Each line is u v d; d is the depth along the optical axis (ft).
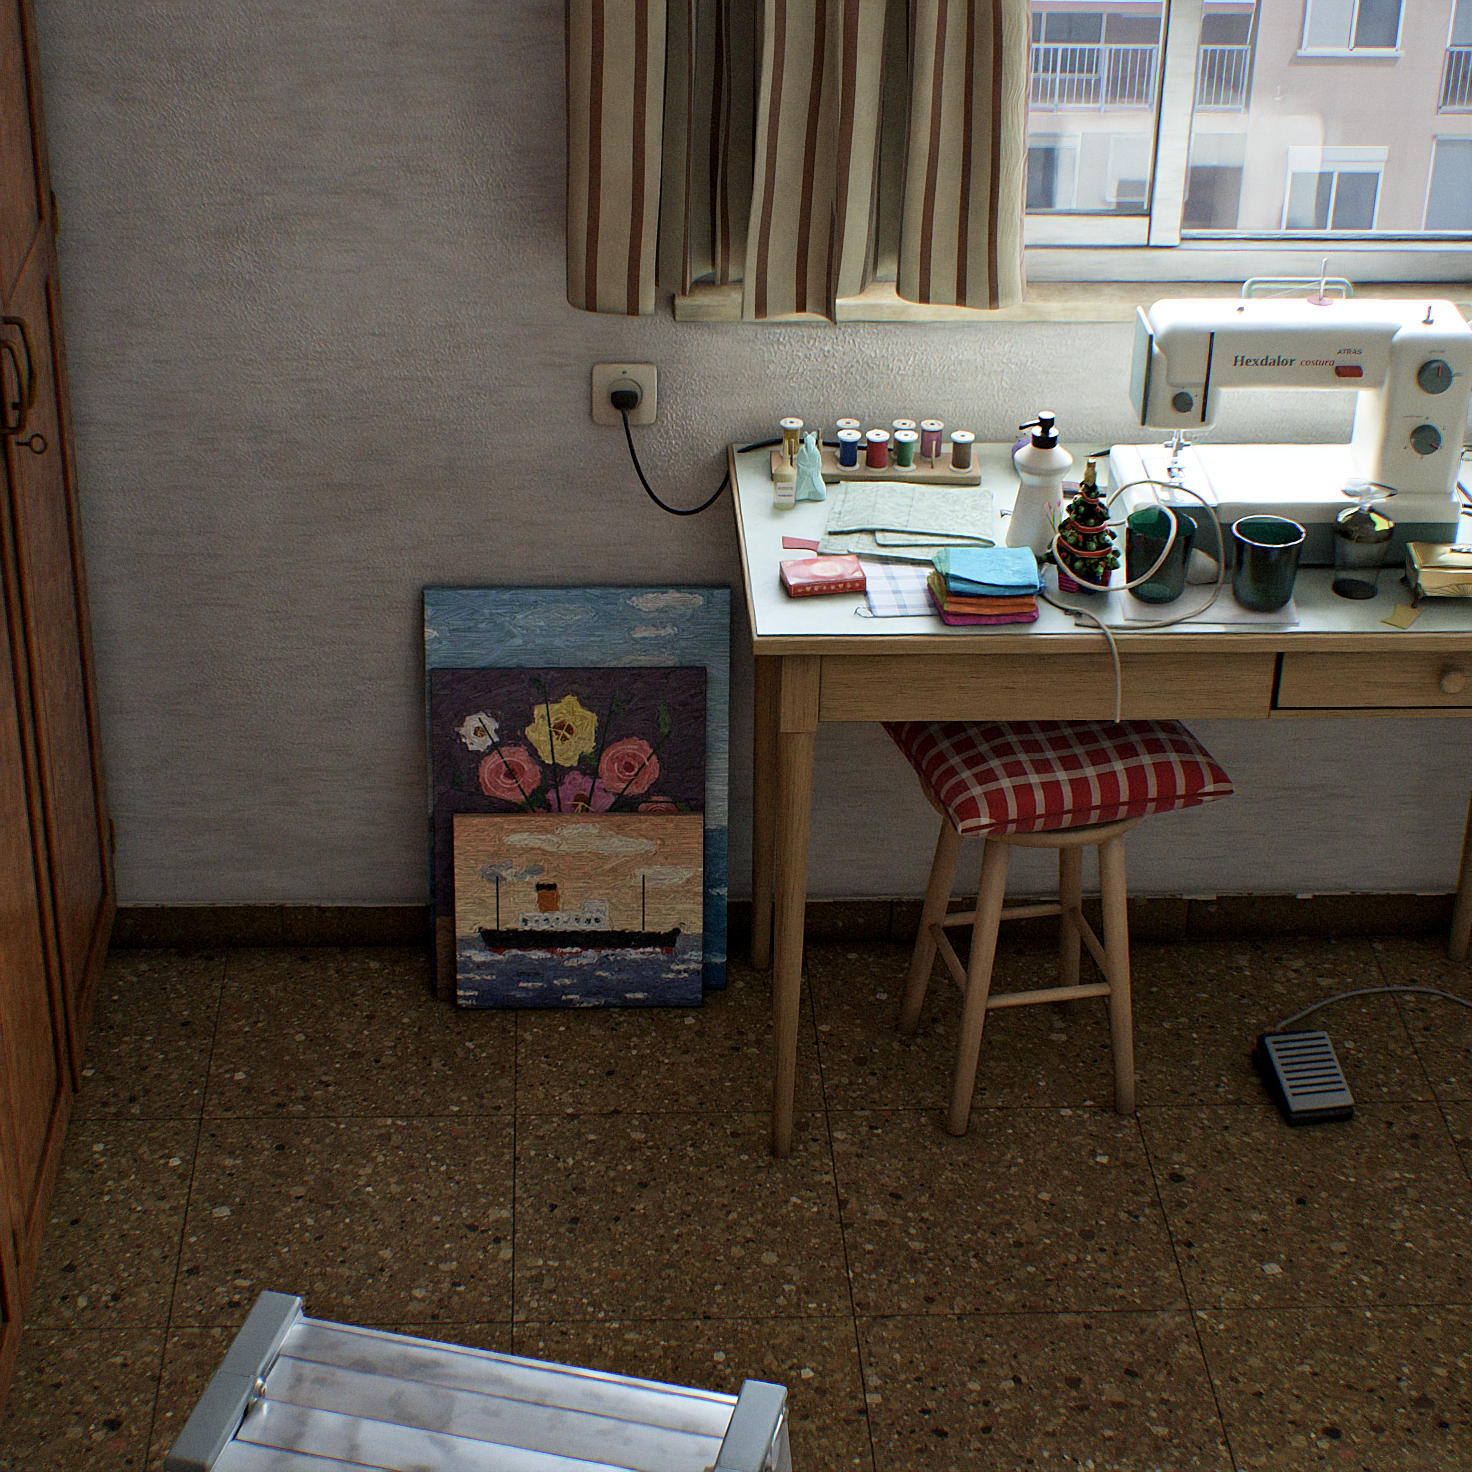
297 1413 7.452
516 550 12.790
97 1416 11.000
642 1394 7.539
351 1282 11.682
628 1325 11.498
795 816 11.573
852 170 11.592
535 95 11.812
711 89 11.670
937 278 11.794
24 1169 11.096
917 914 13.763
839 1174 12.330
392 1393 7.523
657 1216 12.072
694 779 13.067
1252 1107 12.782
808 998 13.422
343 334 12.267
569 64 11.250
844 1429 11.024
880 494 11.966
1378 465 11.477
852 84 11.424
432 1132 12.519
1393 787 13.596
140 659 12.959
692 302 12.180
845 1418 11.075
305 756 13.237
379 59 11.710
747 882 13.676
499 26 11.669
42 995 11.521
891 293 12.307
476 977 13.234
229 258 12.082
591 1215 12.069
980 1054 13.078
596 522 12.744
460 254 12.122
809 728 11.375
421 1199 12.135
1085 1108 12.753
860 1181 12.293
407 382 12.386
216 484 12.570
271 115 11.799
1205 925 13.875
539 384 12.419
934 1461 10.888
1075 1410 11.135
